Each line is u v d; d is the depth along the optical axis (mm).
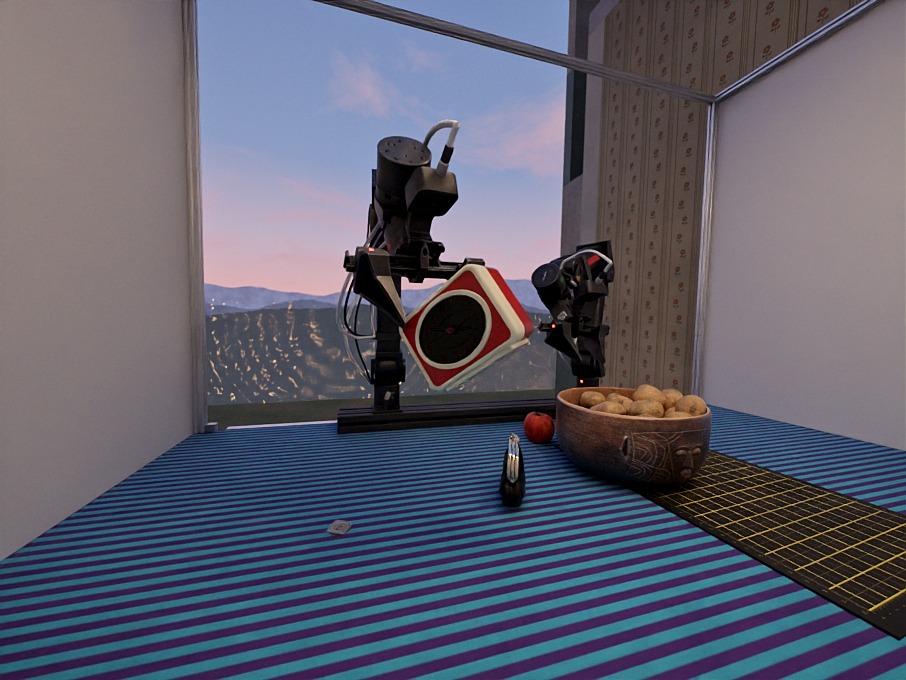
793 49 874
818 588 320
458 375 322
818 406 836
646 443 475
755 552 370
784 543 386
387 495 483
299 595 304
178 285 665
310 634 266
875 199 744
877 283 741
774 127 927
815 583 326
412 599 302
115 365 495
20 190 357
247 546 368
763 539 393
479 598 304
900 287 710
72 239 421
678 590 318
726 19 1179
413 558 354
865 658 255
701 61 1263
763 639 269
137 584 313
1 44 337
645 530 411
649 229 1482
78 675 232
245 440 692
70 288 418
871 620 286
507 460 448
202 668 239
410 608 292
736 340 1020
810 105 853
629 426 481
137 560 344
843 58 794
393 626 275
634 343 1560
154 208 587
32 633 263
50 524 392
